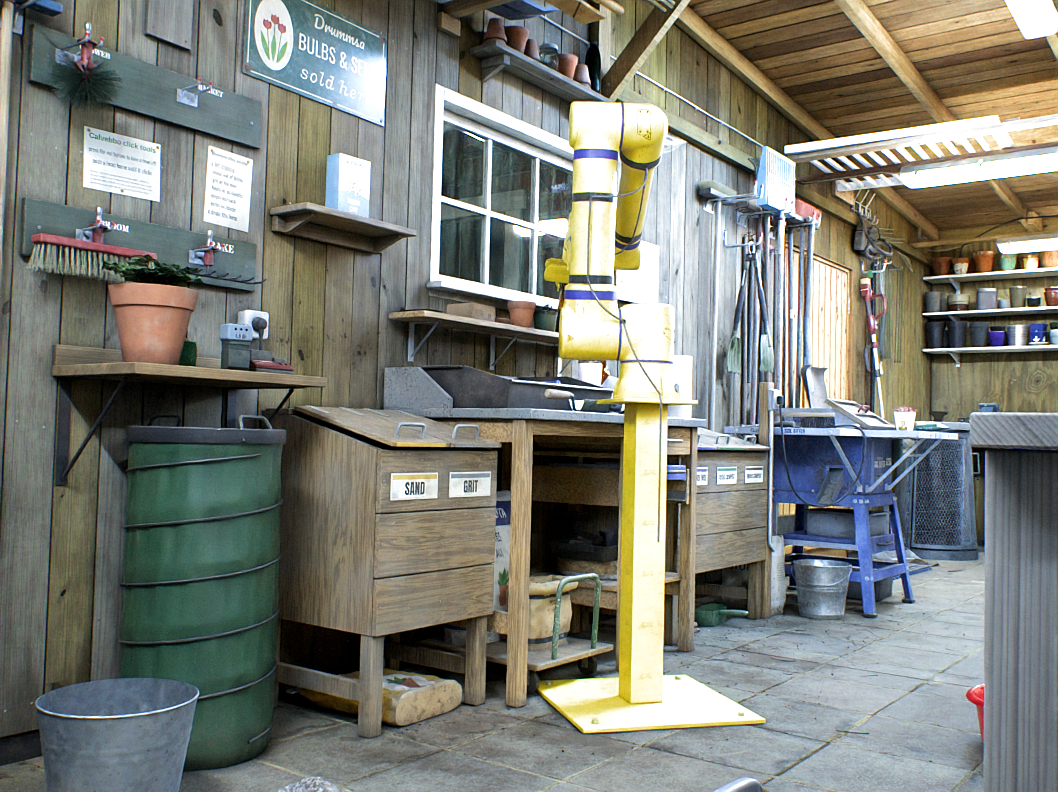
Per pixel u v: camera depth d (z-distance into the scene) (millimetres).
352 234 3164
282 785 2230
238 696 2350
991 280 8123
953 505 7126
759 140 5674
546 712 2882
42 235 2319
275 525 2475
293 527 2791
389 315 3297
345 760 2412
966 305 7987
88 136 2498
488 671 3366
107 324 2537
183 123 2693
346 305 3179
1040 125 4834
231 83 2838
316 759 2414
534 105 3983
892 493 5051
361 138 3236
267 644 2433
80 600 2475
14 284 2353
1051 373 7830
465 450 2882
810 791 2280
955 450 7145
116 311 2349
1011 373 8000
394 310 3352
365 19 3253
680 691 3105
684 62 4974
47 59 2399
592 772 2371
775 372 5538
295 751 2471
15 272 2355
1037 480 644
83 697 2082
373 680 2597
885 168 5670
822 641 4017
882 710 3002
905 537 7559
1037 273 7752
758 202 5229
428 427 2957
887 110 5993
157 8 2635
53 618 2421
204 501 2315
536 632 3207
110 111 2546
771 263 5796
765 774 2388
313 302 3072
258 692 2401
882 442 4973
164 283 2400
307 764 2376
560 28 4119
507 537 3469
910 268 7928
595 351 2992
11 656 2342
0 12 2327
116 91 2540
